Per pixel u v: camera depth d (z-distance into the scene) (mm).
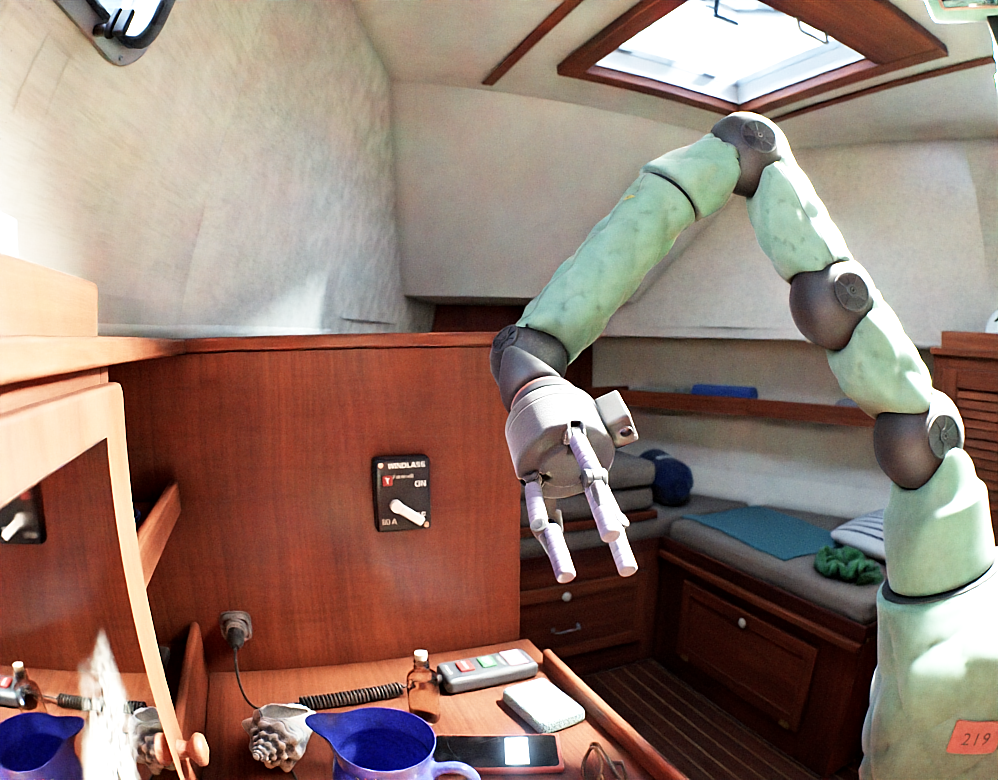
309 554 813
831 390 2258
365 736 531
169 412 729
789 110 1502
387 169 1641
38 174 339
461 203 1880
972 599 473
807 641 1548
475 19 1123
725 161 589
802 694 1521
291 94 901
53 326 249
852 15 858
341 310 1520
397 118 1558
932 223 1566
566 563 428
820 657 1492
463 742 644
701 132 1805
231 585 776
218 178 751
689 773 1554
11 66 256
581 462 450
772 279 2071
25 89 283
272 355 773
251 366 764
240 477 771
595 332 610
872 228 1736
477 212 1927
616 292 597
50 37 285
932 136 1437
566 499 2168
